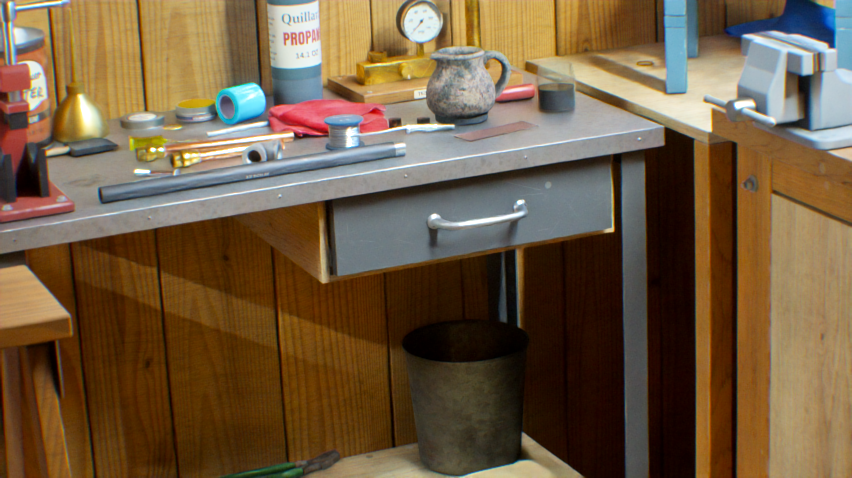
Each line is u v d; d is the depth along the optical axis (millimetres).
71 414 3208
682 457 3704
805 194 2723
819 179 2686
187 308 3243
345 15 3226
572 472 3288
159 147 2854
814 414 2783
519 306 3486
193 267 3230
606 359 3584
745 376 2940
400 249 2822
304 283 3314
